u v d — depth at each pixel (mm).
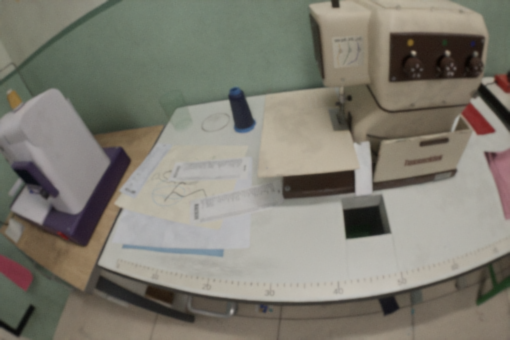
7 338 410
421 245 243
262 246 342
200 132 632
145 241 400
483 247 177
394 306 615
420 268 219
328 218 344
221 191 453
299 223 355
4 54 722
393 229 285
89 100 857
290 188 391
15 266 619
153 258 369
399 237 270
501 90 369
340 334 625
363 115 331
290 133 396
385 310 624
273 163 355
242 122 564
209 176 492
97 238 502
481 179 257
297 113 432
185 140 622
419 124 298
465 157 307
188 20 592
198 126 657
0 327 392
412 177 317
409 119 289
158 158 592
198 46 642
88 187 528
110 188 607
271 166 351
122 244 406
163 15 590
